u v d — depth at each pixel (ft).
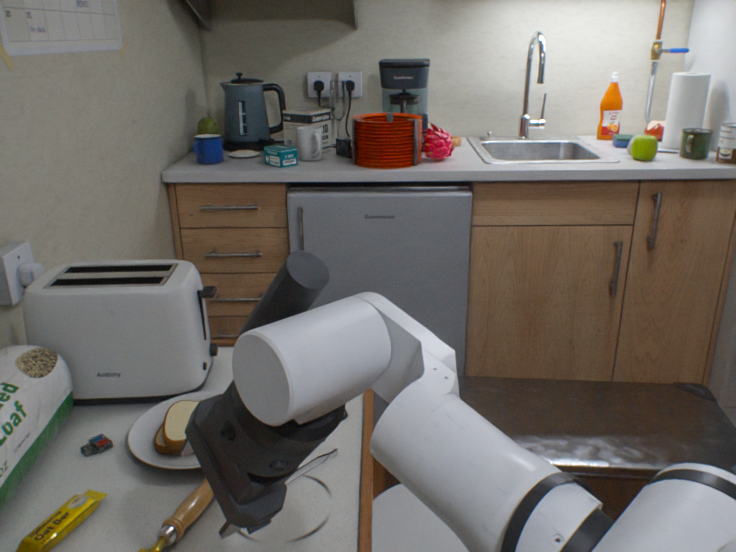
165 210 6.391
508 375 7.161
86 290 3.305
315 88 7.679
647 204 6.478
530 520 1.168
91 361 3.372
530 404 5.862
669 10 7.567
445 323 6.799
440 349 1.511
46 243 4.123
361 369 1.518
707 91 6.895
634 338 6.995
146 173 5.881
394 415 1.342
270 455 1.655
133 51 5.602
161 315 3.322
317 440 1.636
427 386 1.382
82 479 2.923
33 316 3.301
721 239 6.603
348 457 3.049
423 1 7.536
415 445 1.305
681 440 5.361
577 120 8.001
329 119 7.143
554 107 7.947
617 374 7.150
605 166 6.346
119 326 3.316
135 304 3.289
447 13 7.580
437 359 1.475
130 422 3.333
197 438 1.928
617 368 7.124
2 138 3.660
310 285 1.530
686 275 6.740
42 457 3.074
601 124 7.666
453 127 8.034
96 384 3.417
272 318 1.612
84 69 4.674
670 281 6.764
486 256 6.675
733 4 6.709
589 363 7.104
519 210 6.503
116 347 3.352
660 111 7.962
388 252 6.526
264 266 6.724
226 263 6.714
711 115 7.125
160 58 6.287
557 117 7.989
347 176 6.256
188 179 6.274
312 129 6.588
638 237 6.598
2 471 2.648
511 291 6.811
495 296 6.831
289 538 2.576
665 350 7.044
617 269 6.567
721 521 1.058
